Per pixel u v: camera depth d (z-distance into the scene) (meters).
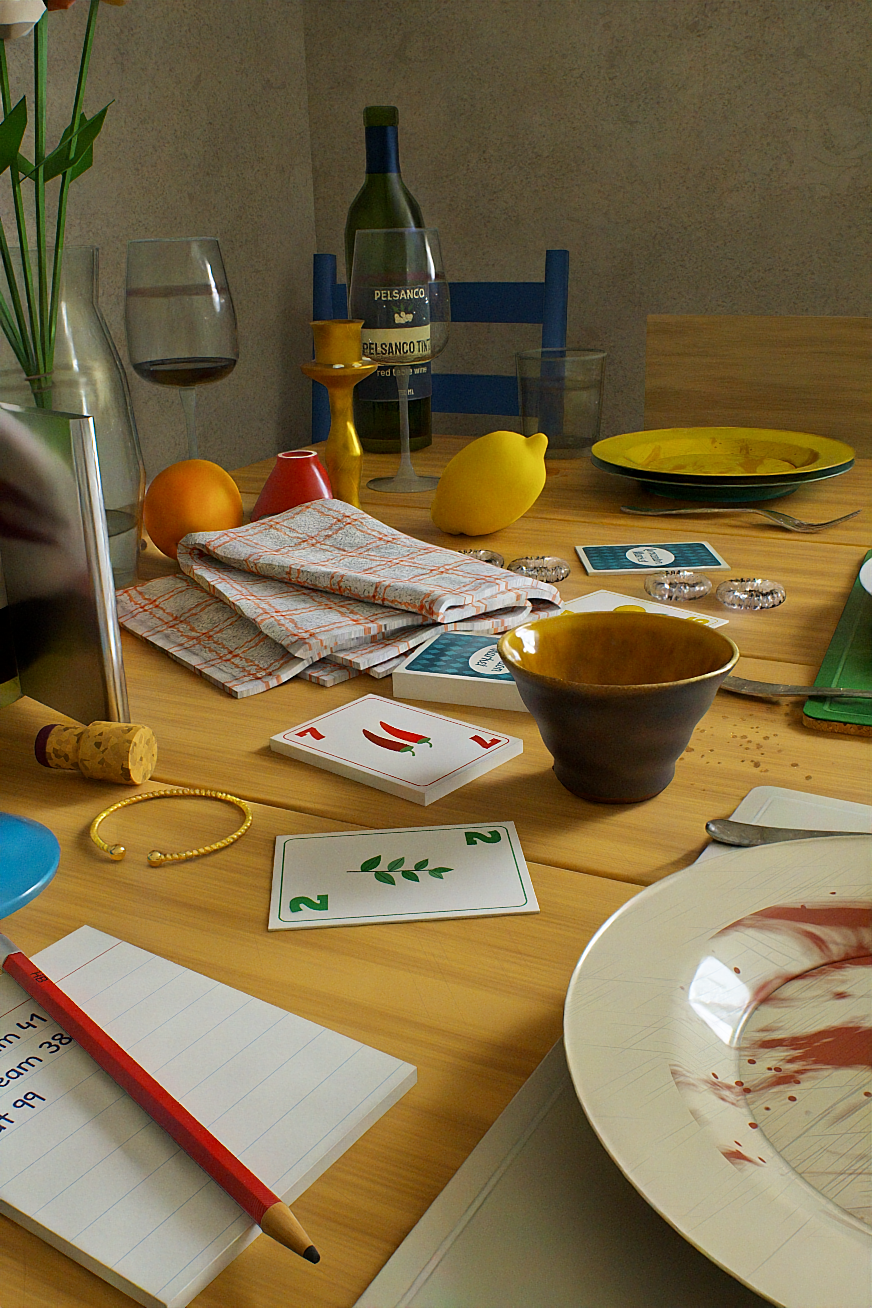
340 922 0.401
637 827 0.458
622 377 1.842
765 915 0.358
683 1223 0.247
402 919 0.402
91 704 0.531
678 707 0.443
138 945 0.395
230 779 0.507
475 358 1.937
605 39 1.700
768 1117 0.293
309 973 0.377
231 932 0.400
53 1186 0.291
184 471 0.789
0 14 0.605
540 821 0.465
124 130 1.573
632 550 0.809
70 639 0.531
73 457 0.489
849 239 1.644
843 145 1.612
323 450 1.190
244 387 1.873
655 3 1.658
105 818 0.475
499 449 0.821
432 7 1.792
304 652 0.604
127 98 1.571
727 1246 0.242
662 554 0.798
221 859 0.445
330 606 0.650
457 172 1.854
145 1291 0.262
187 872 0.437
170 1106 0.305
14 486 0.534
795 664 0.612
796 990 0.340
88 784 0.507
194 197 1.712
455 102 1.821
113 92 1.548
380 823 0.468
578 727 0.449
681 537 0.845
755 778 0.494
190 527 0.781
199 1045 0.338
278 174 1.880
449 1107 0.320
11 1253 0.279
